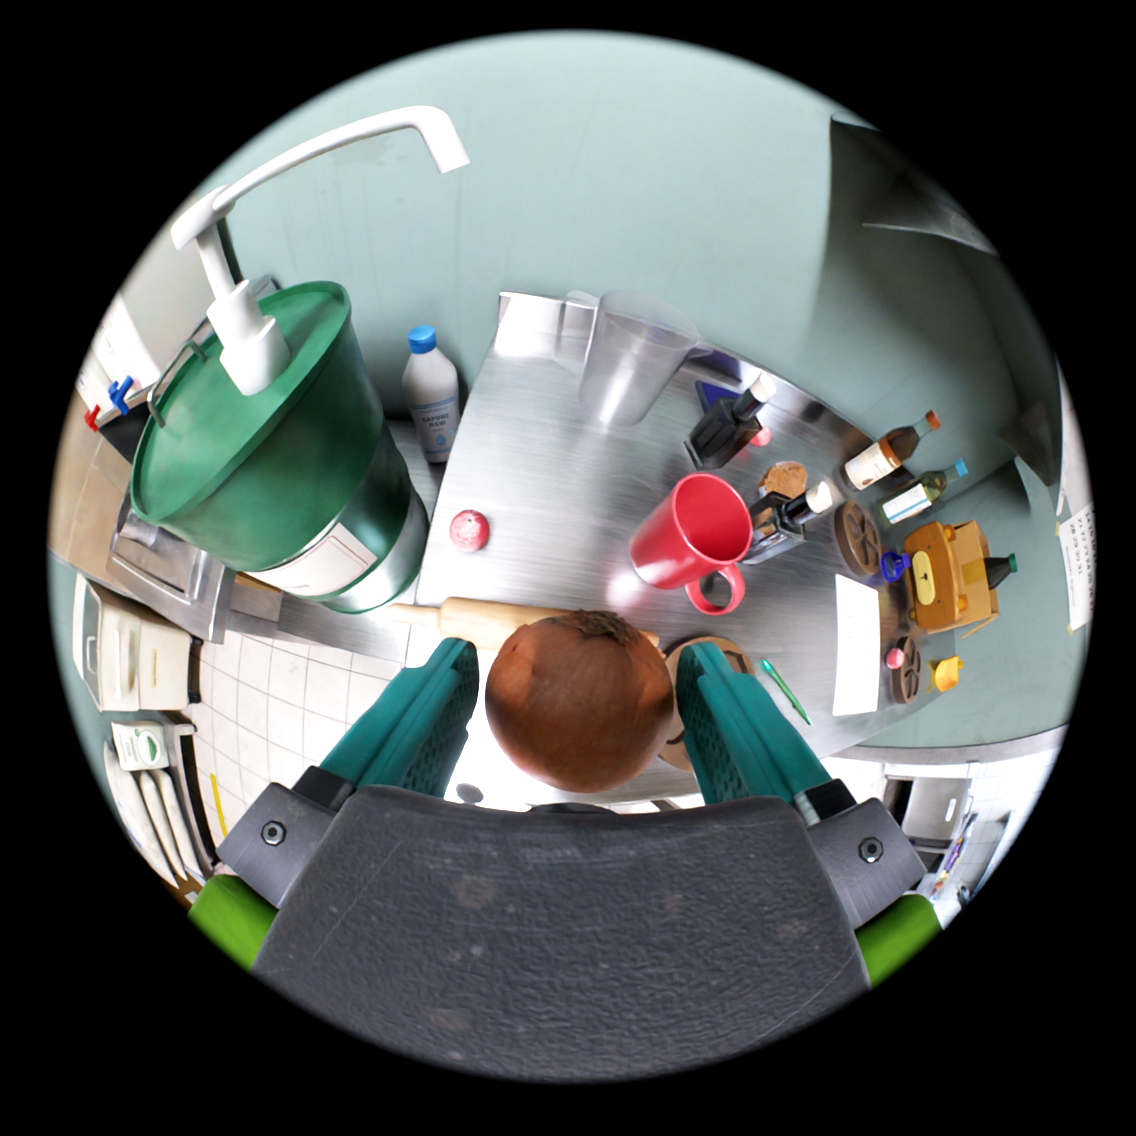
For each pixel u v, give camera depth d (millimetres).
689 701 96
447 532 301
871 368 348
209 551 171
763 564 366
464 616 242
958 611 302
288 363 161
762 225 209
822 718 321
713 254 276
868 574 392
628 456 369
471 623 242
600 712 90
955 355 198
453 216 243
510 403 361
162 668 463
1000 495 331
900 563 394
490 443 339
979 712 314
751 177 145
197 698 661
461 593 287
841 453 505
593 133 132
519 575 303
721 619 331
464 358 500
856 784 1183
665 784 267
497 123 111
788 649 339
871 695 348
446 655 93
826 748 309
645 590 324
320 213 167
